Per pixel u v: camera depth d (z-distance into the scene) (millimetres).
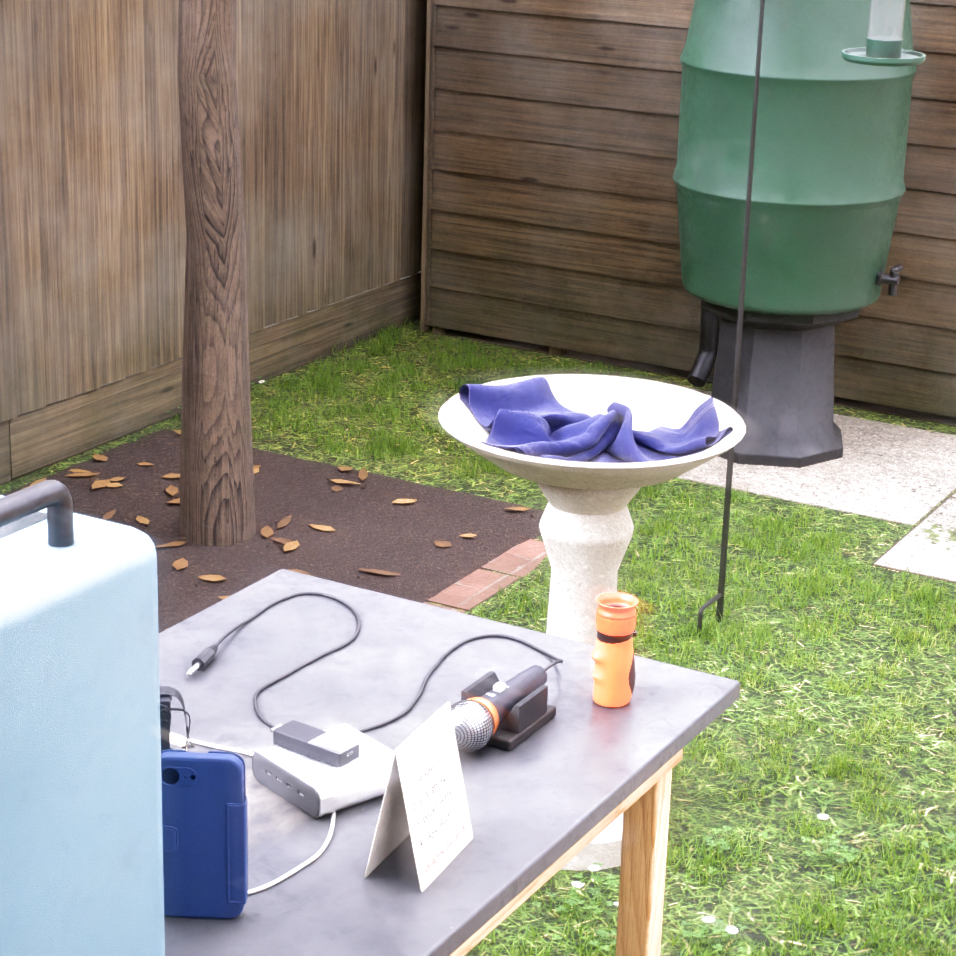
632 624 2197
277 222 5788
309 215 5927
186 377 4552
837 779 3670
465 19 6062
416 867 1846
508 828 1966
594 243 6047
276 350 5910
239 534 4655
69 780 1478
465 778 2060
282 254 5833
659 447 3249
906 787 3656
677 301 5964
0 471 4992
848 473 5257
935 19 5394
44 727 1443
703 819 3524
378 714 2191
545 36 5950
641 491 5091
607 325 6097
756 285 5097
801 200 4983
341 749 2004
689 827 3496
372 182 6176
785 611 4398
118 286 5235
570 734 2159
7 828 1428
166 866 1784
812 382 5286
